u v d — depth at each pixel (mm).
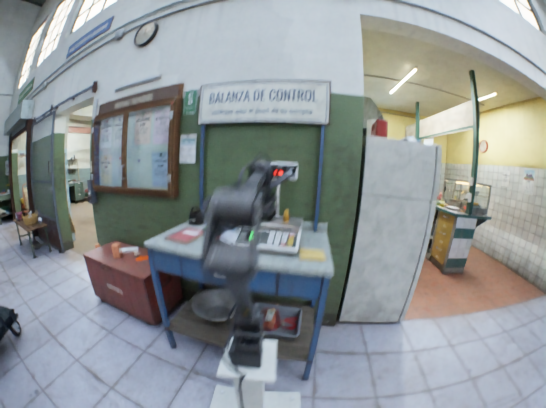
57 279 1506
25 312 842
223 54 1314
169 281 1514
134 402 678
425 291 1992
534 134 1584
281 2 1157
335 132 1310
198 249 1018
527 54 726
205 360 1150
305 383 1027
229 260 299
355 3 1068
